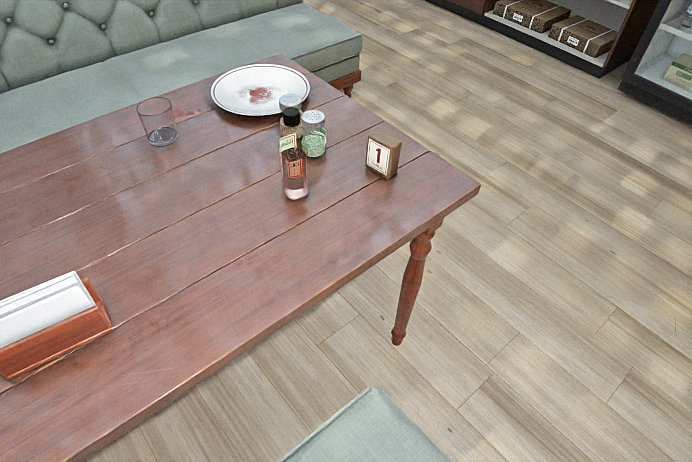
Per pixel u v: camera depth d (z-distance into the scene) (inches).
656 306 67.59
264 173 40.15
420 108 102.26
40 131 64.55
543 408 56.33
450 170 41.46
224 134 43.86
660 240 77.20
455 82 111.10
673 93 100.03
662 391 58.20
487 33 131.97
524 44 128.14
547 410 56.16
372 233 35.77
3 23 68.95
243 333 29.34
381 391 41.41
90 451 24.56
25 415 25.00
